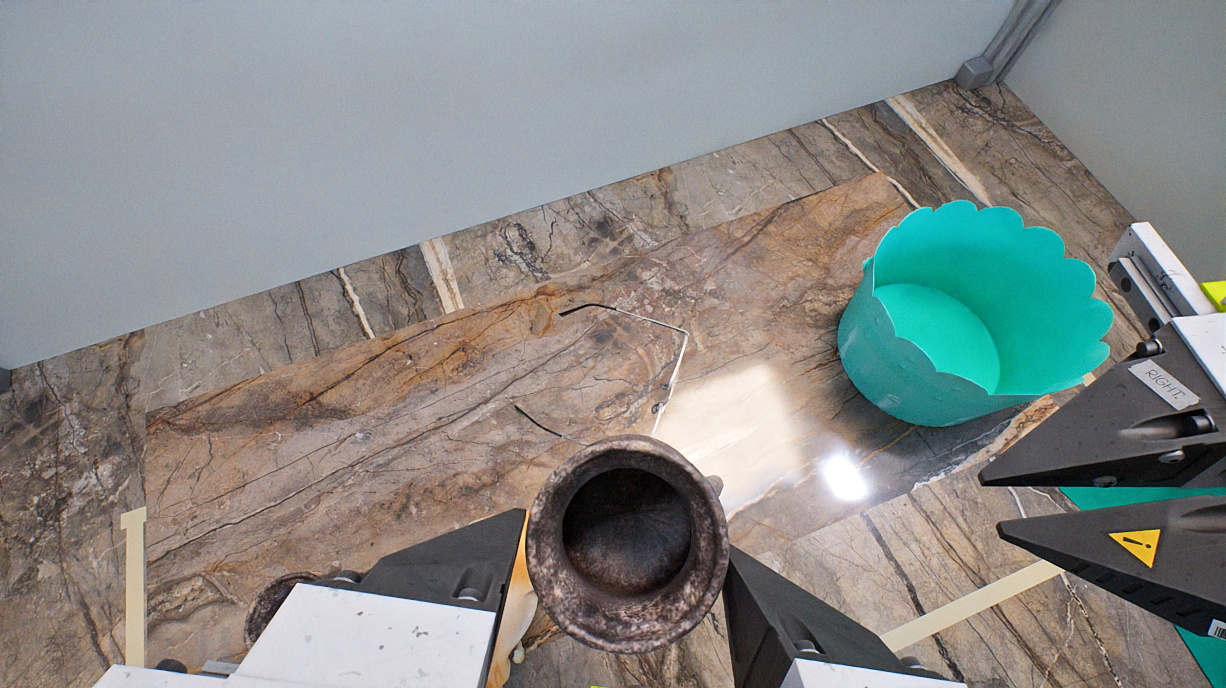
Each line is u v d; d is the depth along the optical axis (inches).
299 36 15.50
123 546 19.52
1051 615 18.03
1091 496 19.53
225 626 18.34
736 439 20.66
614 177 25.64
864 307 18.80
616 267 23.96
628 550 9.17
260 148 18.02
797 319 22.72
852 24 22.66
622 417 21.11
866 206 25.07
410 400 21.57
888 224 24.63
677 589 6.72
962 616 18.06
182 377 22.22
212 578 18.98
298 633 4.04
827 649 5.12
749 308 22.98
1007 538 6.77
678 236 24.63
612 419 21.08
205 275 21.88
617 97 21.55
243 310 23.47
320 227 21.86
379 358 22.35
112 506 20.11
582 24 18.31
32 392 22.07
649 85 21.60
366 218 22.32
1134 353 7.03
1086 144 25.42
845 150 26.54
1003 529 6.75
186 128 16.60
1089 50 23.99
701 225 24.86
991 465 7.18
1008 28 25.91
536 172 23.52
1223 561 5.52
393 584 4.76
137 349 22.79
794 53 22.91
